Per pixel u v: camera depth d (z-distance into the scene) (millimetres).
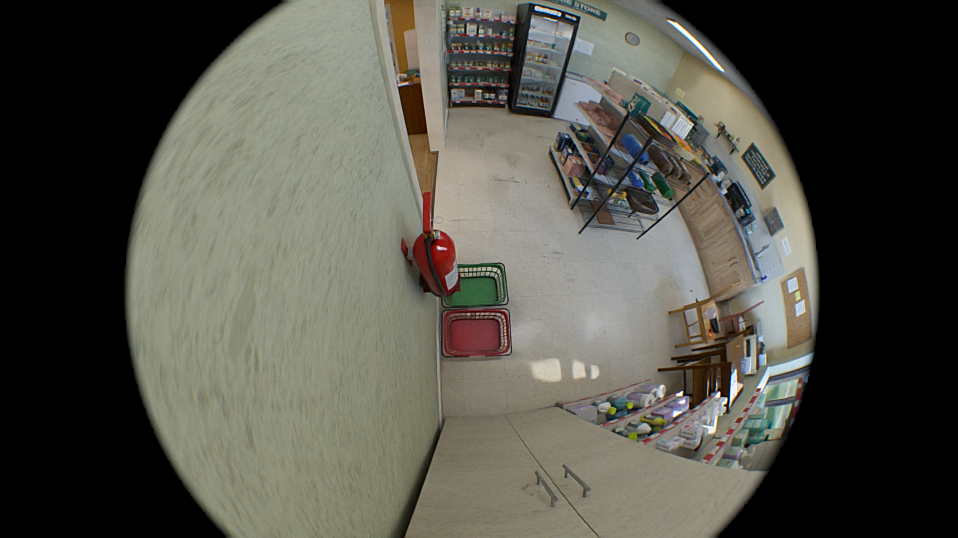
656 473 285
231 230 94
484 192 1970
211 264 75
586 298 1666
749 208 836
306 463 142
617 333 1577
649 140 751
